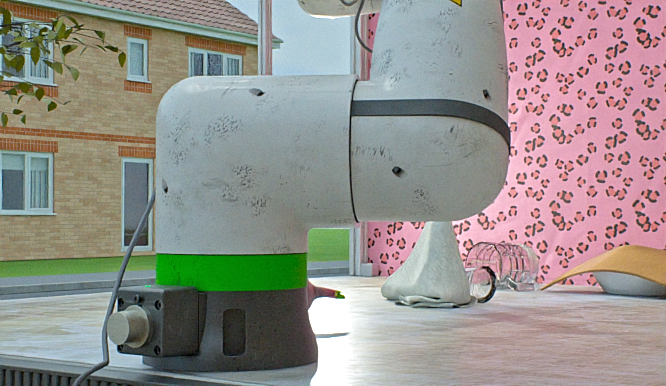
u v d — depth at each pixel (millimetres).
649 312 1520
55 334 1220
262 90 951
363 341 1141
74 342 1142
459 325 1313
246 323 932
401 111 925
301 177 928
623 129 2054
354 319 1383
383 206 944
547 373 919
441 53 947
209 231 934
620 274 1828
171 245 951
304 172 927
